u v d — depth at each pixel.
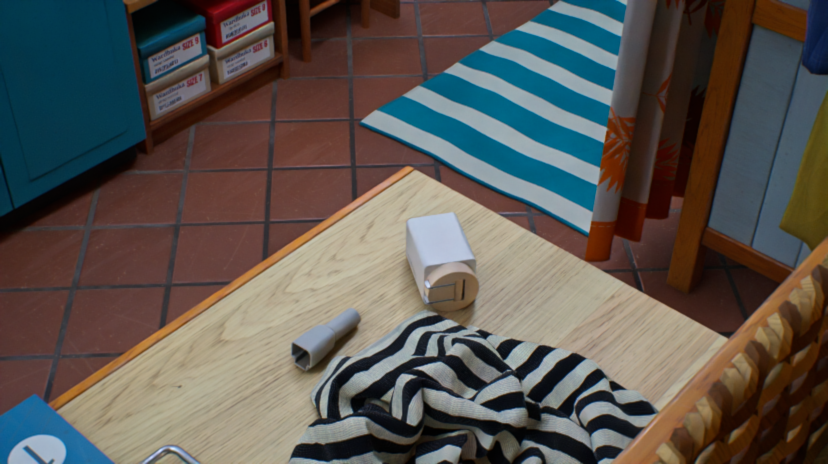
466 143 2.864
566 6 3.392
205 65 2.844
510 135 2.889
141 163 2.800
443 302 1.107
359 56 3.189
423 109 2.974
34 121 2.456
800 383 0.394
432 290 1.093
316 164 2.803
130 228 2.610
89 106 2.554
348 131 2.911
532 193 2.704
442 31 3.298
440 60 3.177
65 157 2.566
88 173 2.721
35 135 2.475
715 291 2.464
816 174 1.458
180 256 2.538
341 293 1.137
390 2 3.326
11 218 2.604
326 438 0.945
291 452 0.983
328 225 1.217
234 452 0.983
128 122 2.667
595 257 2.330
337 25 3.319
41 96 2.441
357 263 1.171
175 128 2.883
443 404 0.944
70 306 2.416
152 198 2.696
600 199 2.232
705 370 0.459
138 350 1.074
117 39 2.533
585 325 1.105
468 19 3.352
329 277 1.154
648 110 2.171
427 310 1.103
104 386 1.040
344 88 3.064
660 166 2.350
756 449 0.374
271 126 2.929
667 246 2.578
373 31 3.294
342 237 1.202
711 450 0.346
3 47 2.315
